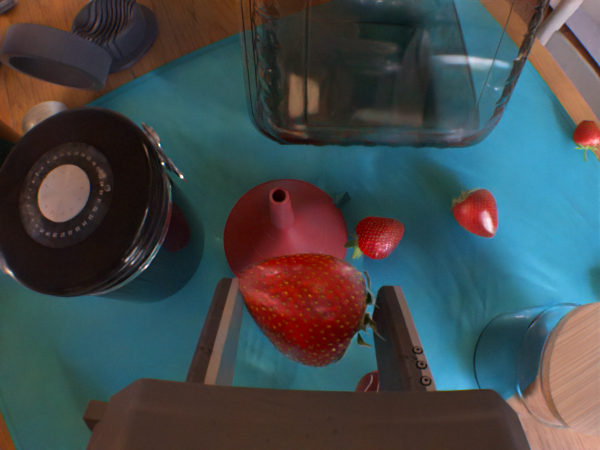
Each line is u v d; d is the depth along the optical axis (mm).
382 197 380
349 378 338
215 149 389
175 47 420
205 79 409
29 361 329
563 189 389
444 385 338
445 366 342
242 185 380
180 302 350
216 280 356
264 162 386
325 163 387
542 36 636
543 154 398
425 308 355
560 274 365
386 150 393
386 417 86
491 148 398
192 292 353
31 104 400
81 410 321
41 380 325
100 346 337
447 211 378
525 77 424
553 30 613
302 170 385
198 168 383
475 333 350
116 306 347
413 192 382
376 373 309
